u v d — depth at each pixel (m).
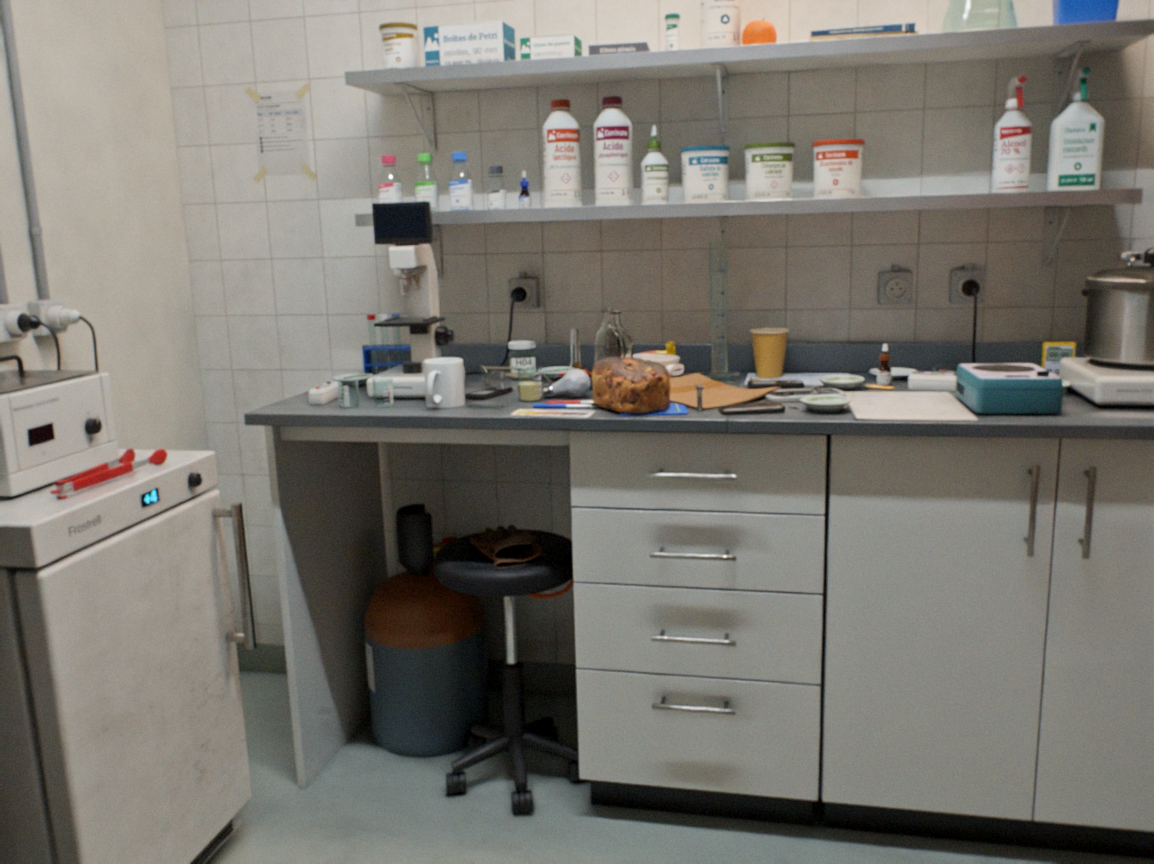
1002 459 1.805
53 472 1.703
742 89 2.318
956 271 2.271
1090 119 2.046
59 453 1.717
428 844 2.084
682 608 1.995
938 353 2.326
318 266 2.633
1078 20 2.010
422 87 2.374
